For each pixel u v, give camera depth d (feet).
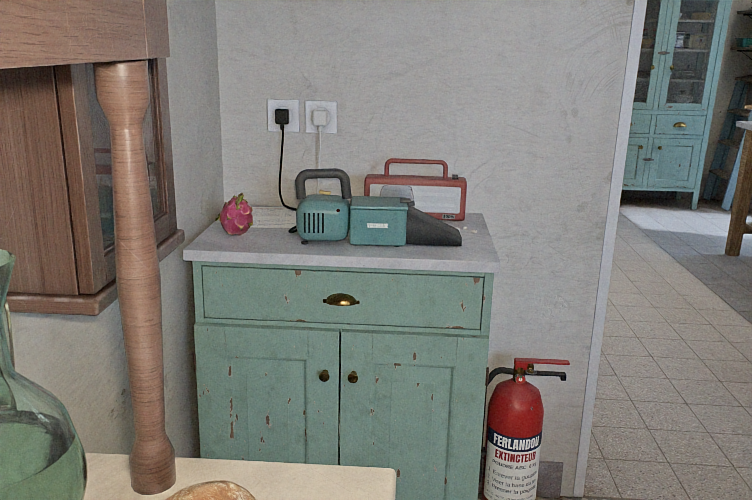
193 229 5.481
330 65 5.940
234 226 5.151
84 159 2.614
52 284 2.736
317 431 5.318
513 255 6.329
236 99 6.071
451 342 5.041
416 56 5.876
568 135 5.991
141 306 1.931
